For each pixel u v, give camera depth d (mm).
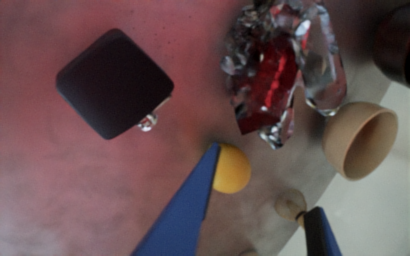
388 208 492
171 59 261
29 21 199
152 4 229
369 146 389
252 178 384
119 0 218
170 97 261
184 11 242
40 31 206
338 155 328
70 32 216
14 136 239
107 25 224
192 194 65
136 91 231
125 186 314
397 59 284
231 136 333
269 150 369
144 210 343
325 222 91
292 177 417
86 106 218
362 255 516
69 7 206
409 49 350
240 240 452
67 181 284
